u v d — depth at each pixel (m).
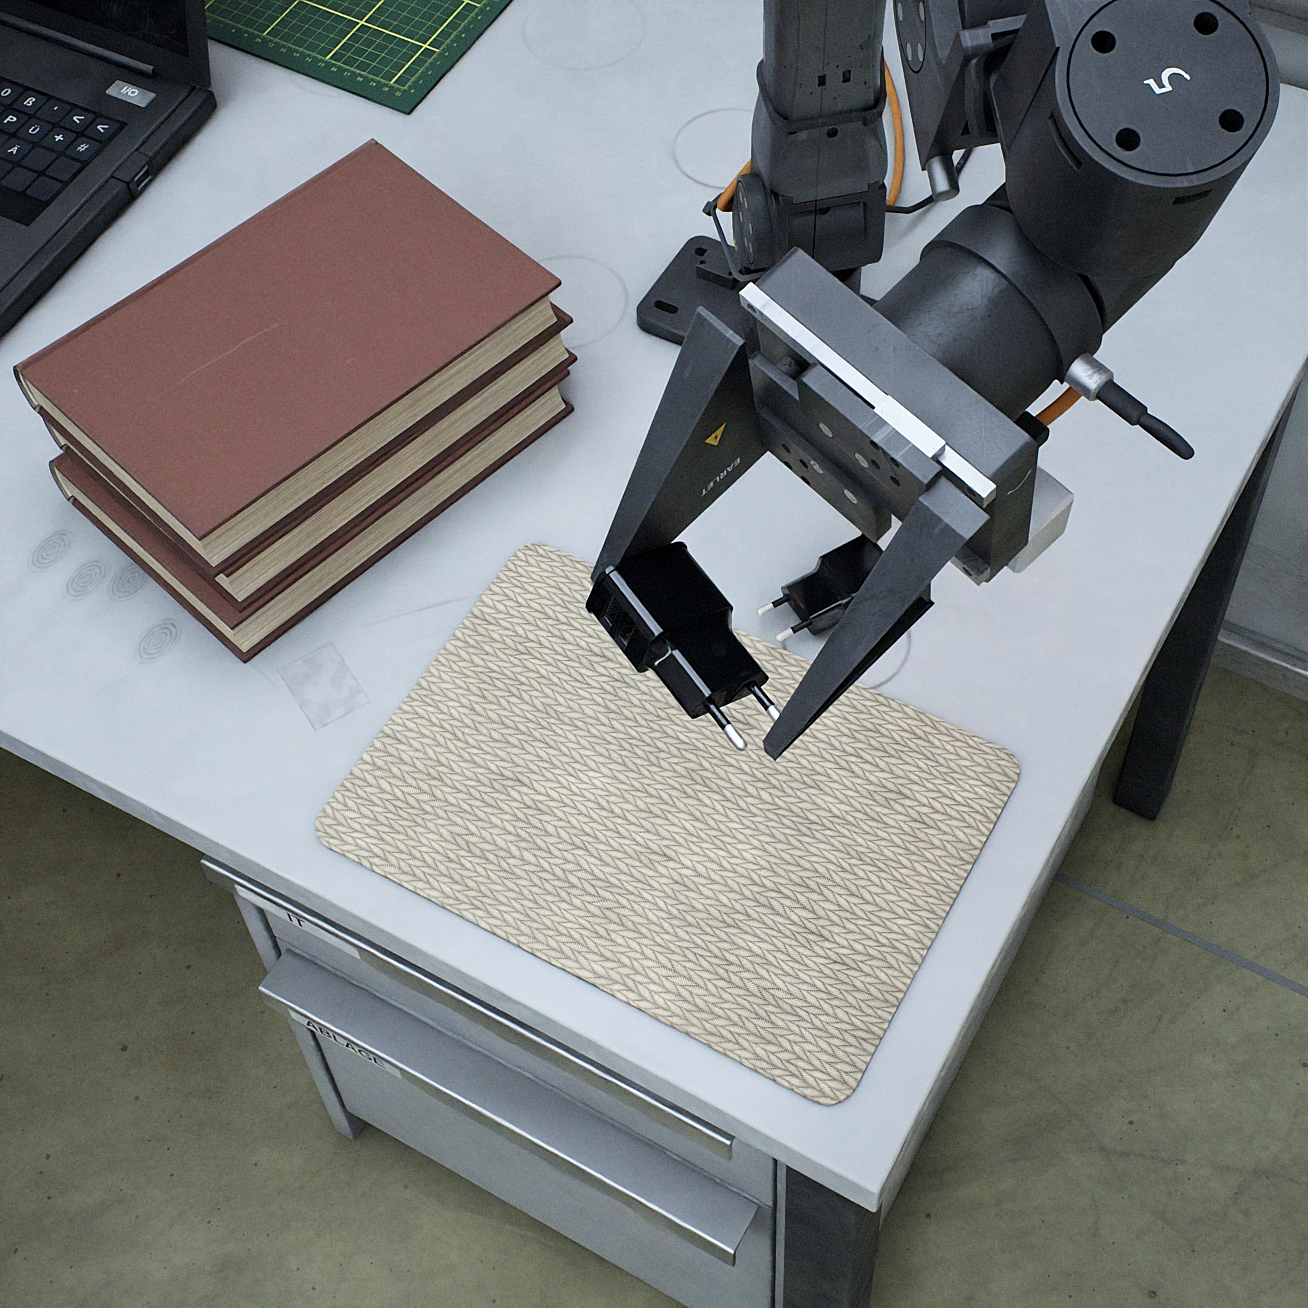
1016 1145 1.643
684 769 0.989
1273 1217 1.604
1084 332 0.611
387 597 1.061
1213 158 0.538
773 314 0.603
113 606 1.064
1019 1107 1.661
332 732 1.013
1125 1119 1.652
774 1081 0.898
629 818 0.974
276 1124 1.679
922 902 0.942
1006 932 0.935
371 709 1.020
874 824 0.967
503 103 1.281
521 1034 1.146
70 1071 1.715
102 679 1.038
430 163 1.252
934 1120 1.657
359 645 1.043
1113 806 1.818
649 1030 0.914
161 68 1.275
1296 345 1.136
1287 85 1.259
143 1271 1.615
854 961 0.926
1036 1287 1.579
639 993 0.922
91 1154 1.672
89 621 1.059
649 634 0.628
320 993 1.353
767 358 0.620
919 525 0.576
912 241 1.196
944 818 0.968
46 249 1.197
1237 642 1.795
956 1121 1.656
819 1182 0.895
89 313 1.188
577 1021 0.918
